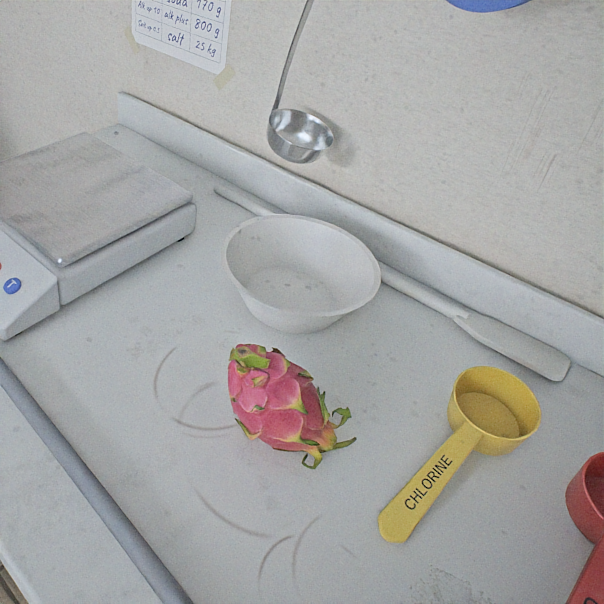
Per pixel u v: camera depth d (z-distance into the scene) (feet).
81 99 3.736
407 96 2.159
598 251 1.911
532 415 1.665
